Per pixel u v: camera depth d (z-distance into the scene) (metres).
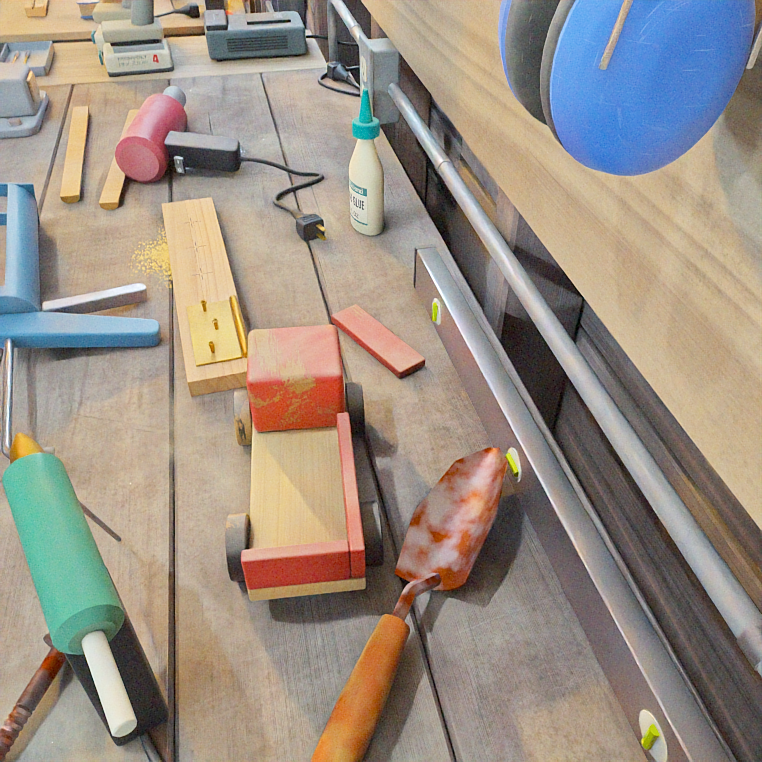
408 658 0.477
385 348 0.707
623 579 0.464
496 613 0.502
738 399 0.363
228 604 0.506
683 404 0.411
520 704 0.455
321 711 0.451
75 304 0.730
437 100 0.791
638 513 0.713
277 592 0.479
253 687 0.462
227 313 0.731
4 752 0.424
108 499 0.576
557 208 0.534
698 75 0.280
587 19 0.277
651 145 0.299
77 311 0.735
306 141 1.102
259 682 0.464
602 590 0.457
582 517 0.501
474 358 0.632
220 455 0.613
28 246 0.779
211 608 0.504
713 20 0.268
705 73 0.280
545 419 0.871
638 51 0.272
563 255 0.535
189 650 0.481
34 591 0.514
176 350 0.719
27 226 0.809
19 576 0.523
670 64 0.275
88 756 0.431
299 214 0.888
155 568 0.528
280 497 0.533
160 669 0.471
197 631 0.491
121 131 1.124
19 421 0.643
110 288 0.801
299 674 0.468
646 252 0.425
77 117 1.136
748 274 0.342
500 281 0.728
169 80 1.308
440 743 0.437
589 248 0.494
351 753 0.405
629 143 0.298
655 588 0.702
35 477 0.403
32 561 0.369
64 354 0.713
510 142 0.604
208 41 1.341
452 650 0.481
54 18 1.640
